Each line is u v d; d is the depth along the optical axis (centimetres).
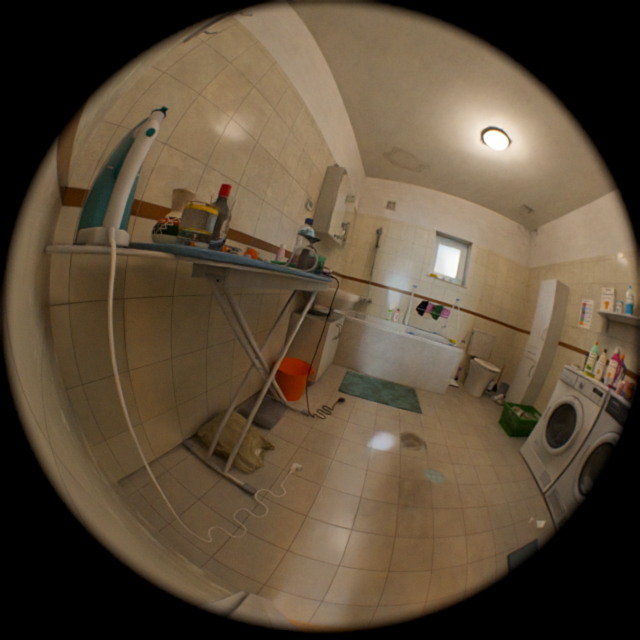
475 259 226.9
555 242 123.4
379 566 26.6
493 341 216.6
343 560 31.1
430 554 27.2
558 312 111.8
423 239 248.8
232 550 27.0
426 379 197.8
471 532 31.5
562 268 113.5
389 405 157.6
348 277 287.5
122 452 35.3
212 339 84.3
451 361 187.5
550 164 52.4
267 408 120.2
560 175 51.1
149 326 51.0
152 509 27.1
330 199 139.7
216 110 37.8
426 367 196.9
